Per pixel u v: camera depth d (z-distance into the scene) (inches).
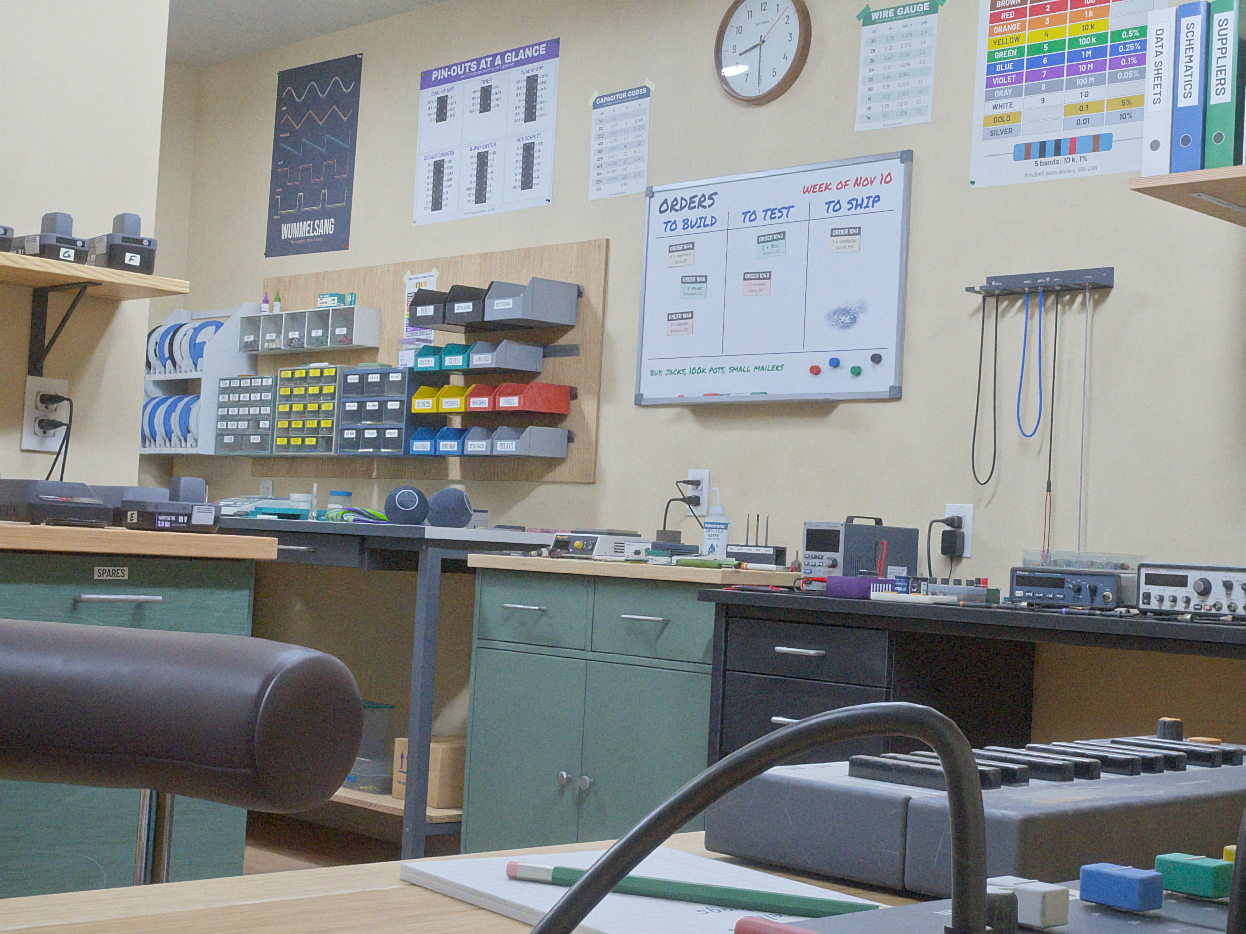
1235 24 122.80
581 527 192.99
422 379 206.77
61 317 114.40
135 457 117.97
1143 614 138.03
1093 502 150.24
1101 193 151.73
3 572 95.41
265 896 26.25
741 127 180.83
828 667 139.76
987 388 158.31
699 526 181.07
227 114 247.55
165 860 53.79
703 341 181.89
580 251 195.38
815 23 174.99
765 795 30.68
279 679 51.02
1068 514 151.81
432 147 215.36
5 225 111.85
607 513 190.37
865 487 166.89
